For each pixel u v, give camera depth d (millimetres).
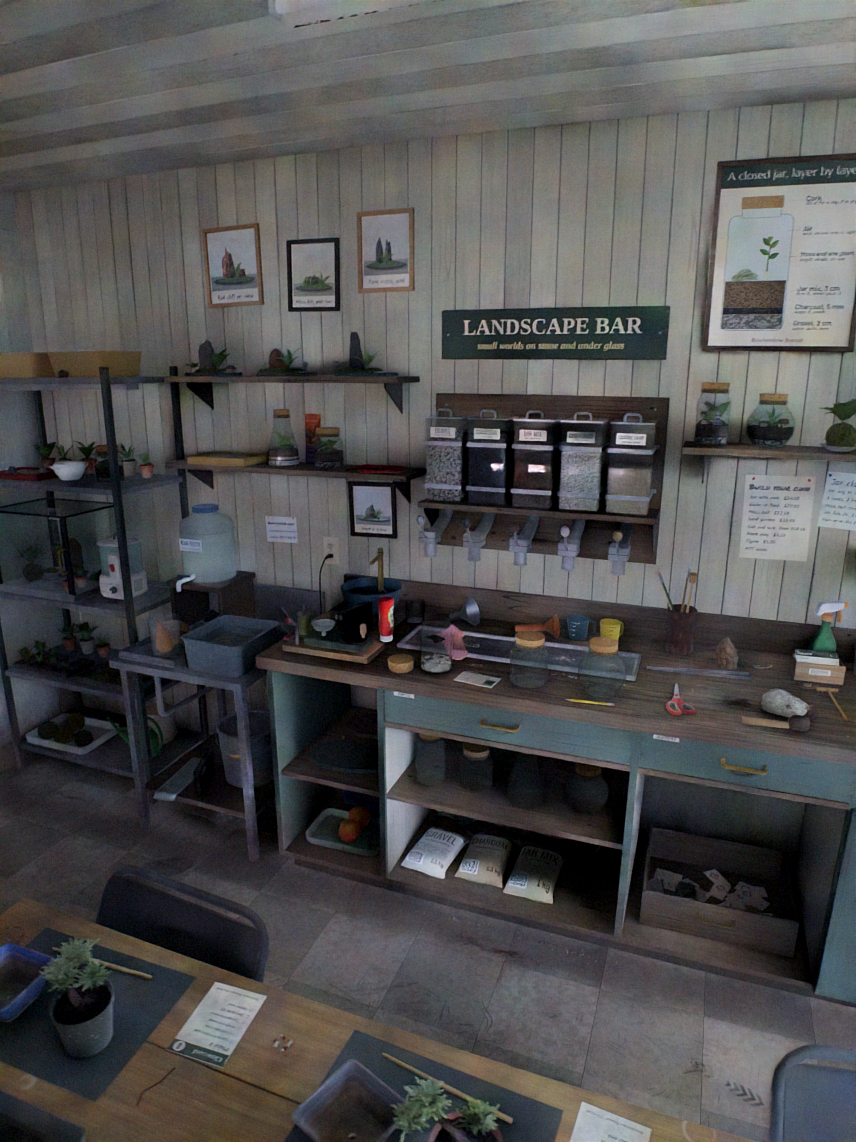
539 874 2435
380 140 2464
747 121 2110
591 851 2650
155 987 1279
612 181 2282
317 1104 1023
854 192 2052
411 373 2680
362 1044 1173
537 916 2331
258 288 2793
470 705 2219
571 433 2333
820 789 1904
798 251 2141
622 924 2226
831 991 2010
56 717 3529
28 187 3027
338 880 2657
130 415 3186
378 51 1753
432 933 2404
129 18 1559
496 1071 1129
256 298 2818
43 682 3177
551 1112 1059
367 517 2883
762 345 2240
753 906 2346
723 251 2213
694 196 2209
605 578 2612
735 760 1967
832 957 1985
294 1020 1220
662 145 2205
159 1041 1175
